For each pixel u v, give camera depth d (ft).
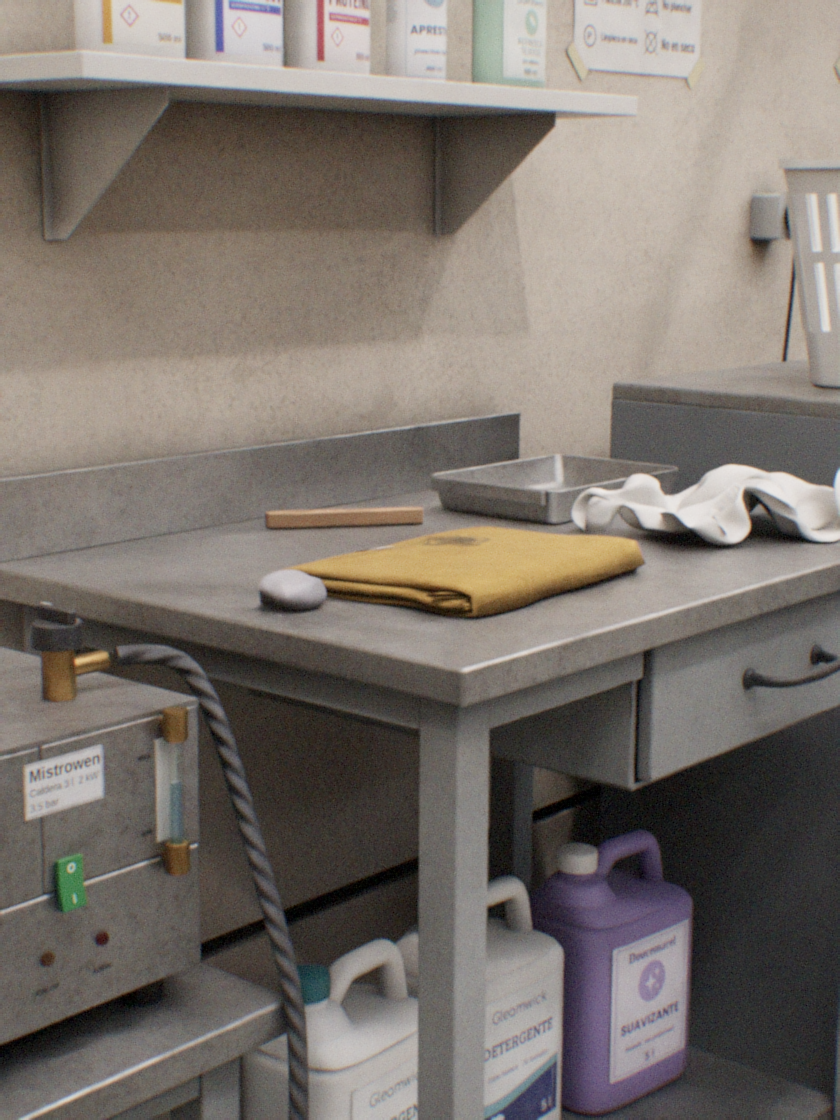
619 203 8.182
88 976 4.466
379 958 5.878
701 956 7.673
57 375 5.958
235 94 5.784
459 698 4.489
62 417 5.995
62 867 4.336
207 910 6.797
